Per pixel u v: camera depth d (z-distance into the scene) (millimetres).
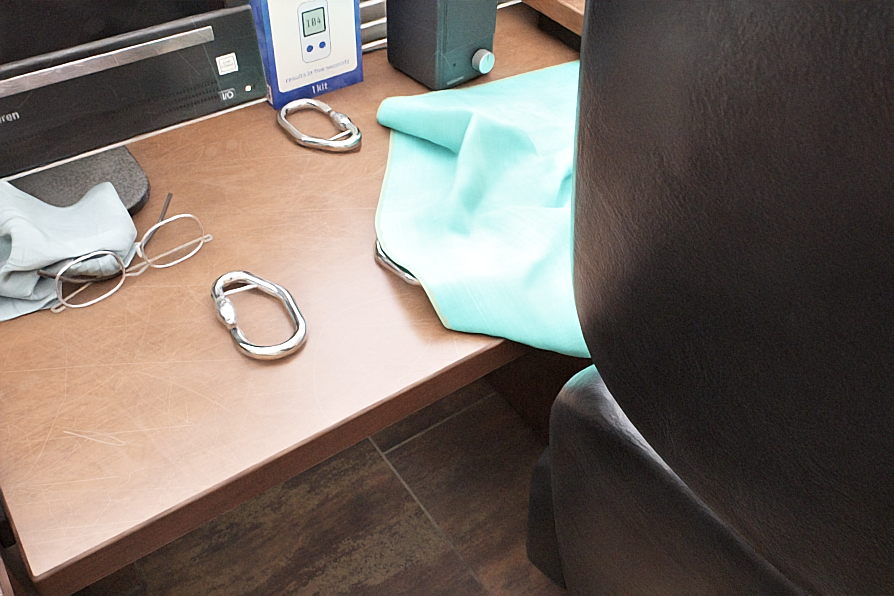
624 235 302
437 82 857
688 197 262
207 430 557
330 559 1229
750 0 206
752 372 279
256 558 1227
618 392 369
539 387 1328
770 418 283
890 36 180
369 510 1289
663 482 390
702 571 400
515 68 916
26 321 624
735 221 250
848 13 185
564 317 642
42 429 554
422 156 789
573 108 854
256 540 1248
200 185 750
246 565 1219
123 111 652
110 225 661
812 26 194
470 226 711
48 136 629
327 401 577
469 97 848
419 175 766
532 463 1359
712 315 282
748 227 247
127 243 661
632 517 441
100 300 642
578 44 939
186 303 642
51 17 597
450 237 682
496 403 1446
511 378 1397
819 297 238
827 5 189
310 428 560
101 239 643
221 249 688
